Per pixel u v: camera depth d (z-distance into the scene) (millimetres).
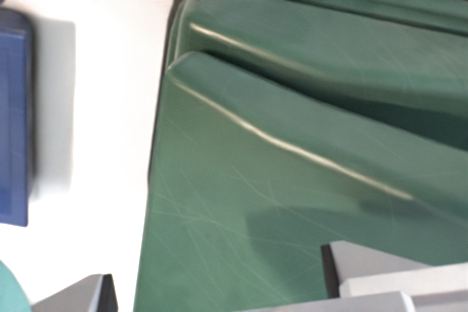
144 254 291
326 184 242
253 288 271
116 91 324
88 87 324
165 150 266
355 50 260
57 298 213
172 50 295
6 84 308
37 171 348
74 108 330
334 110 249
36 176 350
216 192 261
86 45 315
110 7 305
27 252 372
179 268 284
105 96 325
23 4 308
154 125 322
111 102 326
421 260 242
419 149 243
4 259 376
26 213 340
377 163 238
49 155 343
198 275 280
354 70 255
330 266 216
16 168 328
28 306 79
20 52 301
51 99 329
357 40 263
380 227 242
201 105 250
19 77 306
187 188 267
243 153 249
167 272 288
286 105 248
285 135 242
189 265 281
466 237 234
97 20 309
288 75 258
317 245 253
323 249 223
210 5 265
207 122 252
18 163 327
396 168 237
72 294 215
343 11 273
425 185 235
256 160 248
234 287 274
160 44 311
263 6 268
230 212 261
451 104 259
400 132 247
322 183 242
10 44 299
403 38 266
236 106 247
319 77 255
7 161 326
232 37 259
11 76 306
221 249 270
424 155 242
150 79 319
